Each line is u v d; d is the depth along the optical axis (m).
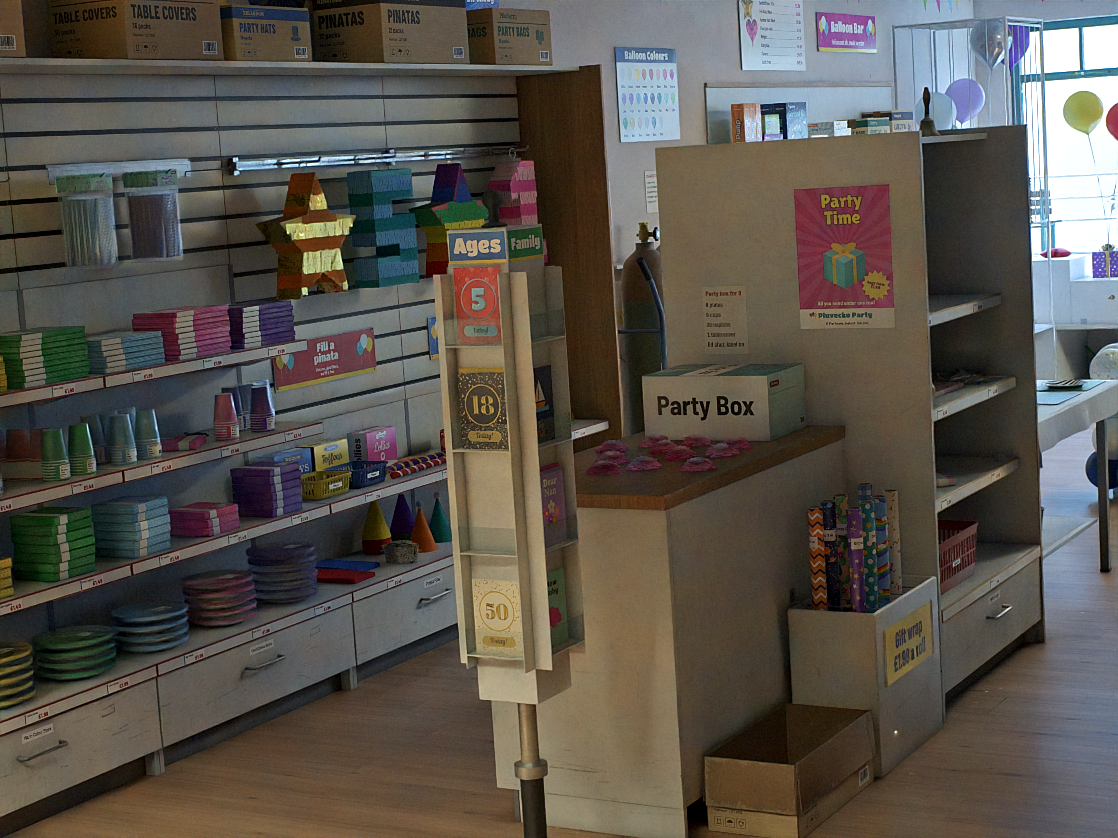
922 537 5.984
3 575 5.565
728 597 5.338
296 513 6.656
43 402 6.044
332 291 7.187
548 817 5.326
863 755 5.430
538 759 4.771
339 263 7.109
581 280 8.483
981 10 13.683
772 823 5.111
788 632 5.681
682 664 5.105
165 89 6.598
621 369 9.377
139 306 6.496
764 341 6.152
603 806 5.235
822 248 6.015
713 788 5.174
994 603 6.446
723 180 6.146
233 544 6.375
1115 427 9.308
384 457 7.504
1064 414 7.196
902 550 6.021
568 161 8.436
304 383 7.242
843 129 11.189
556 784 5.296
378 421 7.652
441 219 7.670
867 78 12.033
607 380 8.487
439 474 7.392
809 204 6.016
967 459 6.876
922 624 5.818
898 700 5.654
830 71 11.537
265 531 6.513
